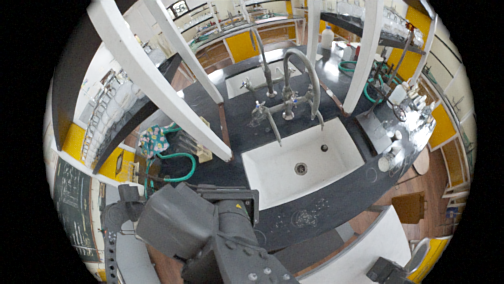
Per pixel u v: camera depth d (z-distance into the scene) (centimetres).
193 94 79.0
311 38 42.5
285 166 64.0
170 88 20.7
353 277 14.7
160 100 19.2
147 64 13.6
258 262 5.5
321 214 33.8
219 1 225.7
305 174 59.8
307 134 55.4
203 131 31.5
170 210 5.9
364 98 49.1
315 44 45.3
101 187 65.8
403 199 54.9
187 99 78.2
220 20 281.3
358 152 41.7
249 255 5.8
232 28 167.6
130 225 85.2
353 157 46.0
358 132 42.9
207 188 18.8
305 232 32.2
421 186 56.4
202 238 6.0
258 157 61.3
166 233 5.1
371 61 22.8
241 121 57.6
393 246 14.2
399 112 39.9
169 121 72.8
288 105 45.2
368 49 19.9
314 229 31.9
